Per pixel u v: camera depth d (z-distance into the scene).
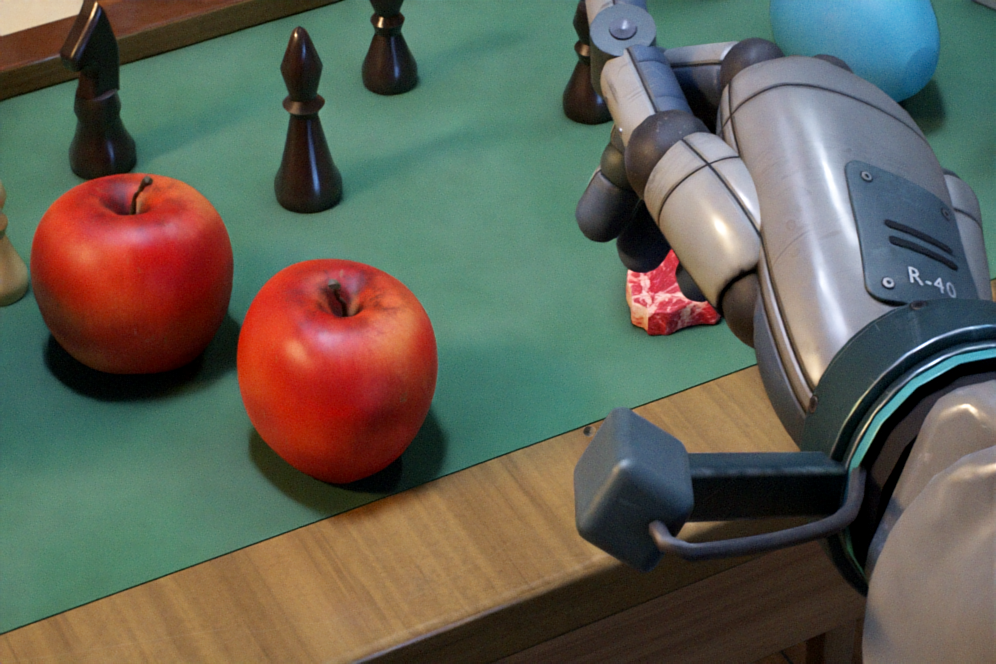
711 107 0.606
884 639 0.469
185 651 0.738
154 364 0.831
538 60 1.009
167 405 0.831
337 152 0.955
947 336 0.509
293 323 0.772
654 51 0.605
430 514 0.787
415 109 0.980
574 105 0.968
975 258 0.590
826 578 0.897
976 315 0.514
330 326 0.769
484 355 0.852
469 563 0.768
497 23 1.034
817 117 0.573
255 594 0.758
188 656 0.736
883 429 0.510
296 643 0.740
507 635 0.762
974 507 0.456
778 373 0.545
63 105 0.985
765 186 0.564
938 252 0.560
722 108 0.586
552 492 0.795
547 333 0.862
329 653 0.737
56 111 0.981
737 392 0.835
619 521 0.462
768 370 0.550
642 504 0.460
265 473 0.803
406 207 0.925
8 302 0.877
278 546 0.775
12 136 0.967
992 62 1.006
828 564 0.894
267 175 0.943
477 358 0.850
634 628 0.859
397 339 0.773
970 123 0.969
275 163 0.950
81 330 0.819
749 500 0.494
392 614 0.750
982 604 0.448
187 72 1.004
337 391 0.764
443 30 1.030
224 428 0.821
